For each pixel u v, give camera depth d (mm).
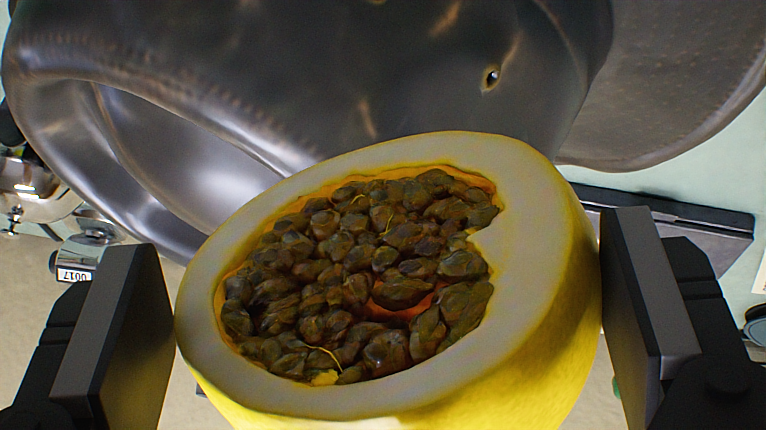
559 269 158
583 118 478
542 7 351
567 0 359
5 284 916
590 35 380
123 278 161
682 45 415
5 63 343
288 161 308
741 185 557
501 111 358
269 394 159
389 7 319
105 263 164
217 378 165
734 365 129
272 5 305
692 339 137
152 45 302
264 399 158
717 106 455
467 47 333
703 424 124
